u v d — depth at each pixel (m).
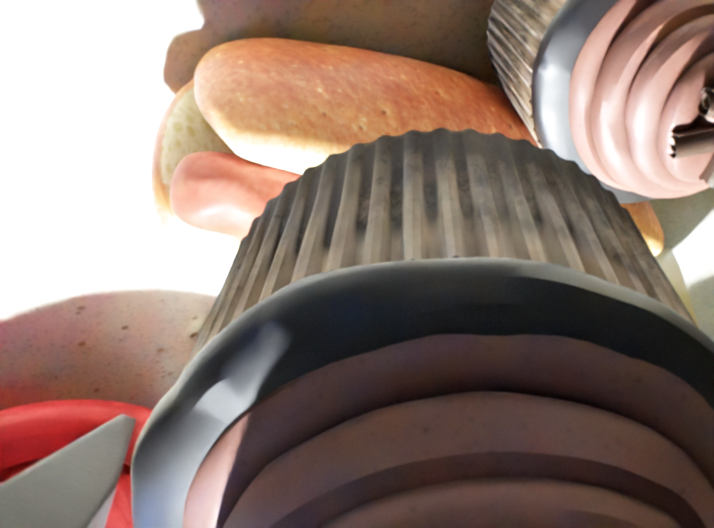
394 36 0.261
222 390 0.093
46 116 0.249
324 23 0.251
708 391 0.092
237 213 0.221
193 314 0.338
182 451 0.097
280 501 0.088
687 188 0.231
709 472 0.096
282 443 0.092
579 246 0.102
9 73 0.235
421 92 0.243
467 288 0.087
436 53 0.270
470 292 0.087
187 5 0.235
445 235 0.097
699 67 0.209
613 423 0.088
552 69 0.222
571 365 0.088
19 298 0.305
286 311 0.089
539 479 0.085
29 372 0.338
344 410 0.090
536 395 0.090
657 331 0.089
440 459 0.085
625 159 0.225
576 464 0.085
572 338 0.088
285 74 0.223
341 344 0.089
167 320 0.336
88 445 0.090
